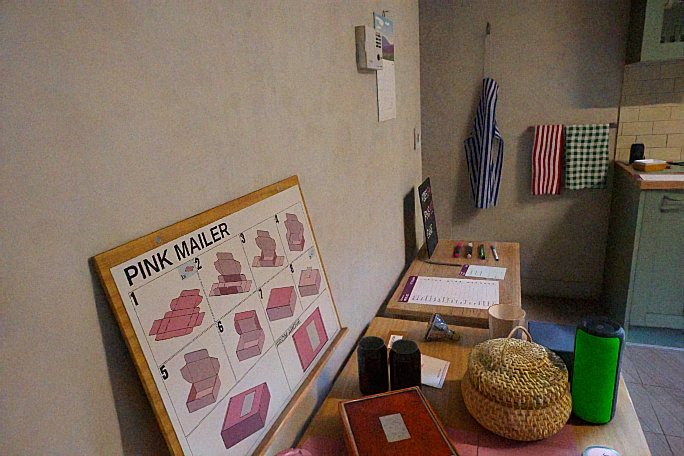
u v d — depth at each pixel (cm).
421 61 279.8
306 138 85.9
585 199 271.1
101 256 42.6
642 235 212.6
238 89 64.1
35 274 37.5
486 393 79.2
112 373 45.3
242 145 65.6
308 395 91.2
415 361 88.2
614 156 258.9
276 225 71.8
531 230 287.8
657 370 213.0
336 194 101.8
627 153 255.4
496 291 137.9
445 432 75.3
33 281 37.4
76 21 40.2
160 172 50.5
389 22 137.3
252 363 60.5
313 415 94.0
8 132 35.1
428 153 295.2
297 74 81.4
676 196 203.0
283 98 76.7
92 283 42.7
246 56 65.7
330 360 102.0
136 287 45.6
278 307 68.4
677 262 211.3
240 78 64.5
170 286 49.7
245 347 59.7
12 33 35.1
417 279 151.3
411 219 180.7
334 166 100.0
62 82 39.1
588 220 273.9
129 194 46.5
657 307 220.2
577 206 273.8
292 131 80.3
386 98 137.2
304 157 85.4
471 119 281.1
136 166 47.2
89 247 42.3
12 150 35.4
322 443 81.6
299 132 83.0
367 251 125.8
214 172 59.6
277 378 65.1
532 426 75.1
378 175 133.4
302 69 83.2
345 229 108.2
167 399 46.8
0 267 34.9
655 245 211.9
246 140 66.5
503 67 266.1
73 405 41.3
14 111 35.5
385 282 145.7
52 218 38.7
